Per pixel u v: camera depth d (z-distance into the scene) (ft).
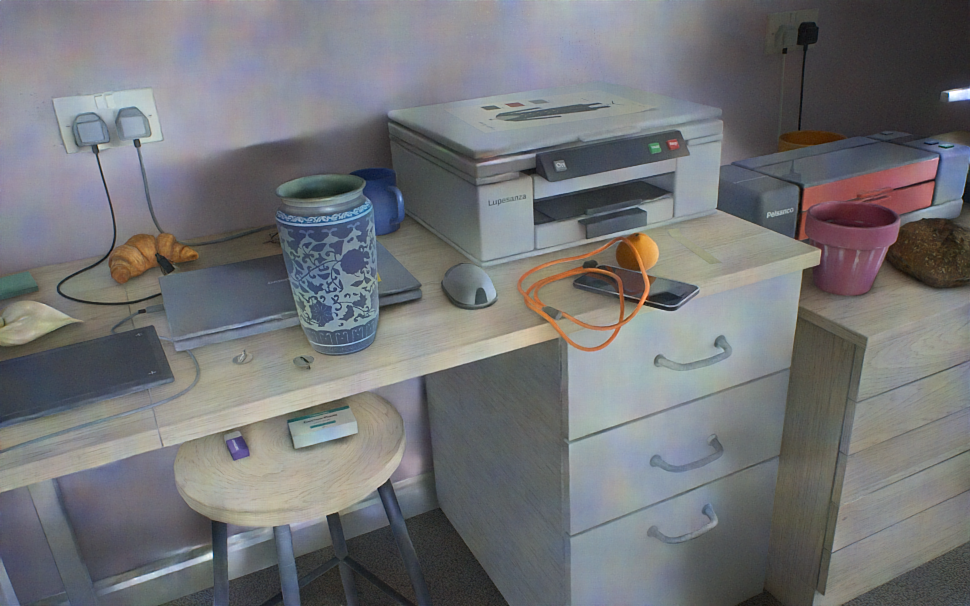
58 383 3.082
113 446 2.779
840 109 6.587
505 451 4.564
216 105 4.484
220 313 3.467
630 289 3.611
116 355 3.266
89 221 4.417
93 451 2.754
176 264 4.076
